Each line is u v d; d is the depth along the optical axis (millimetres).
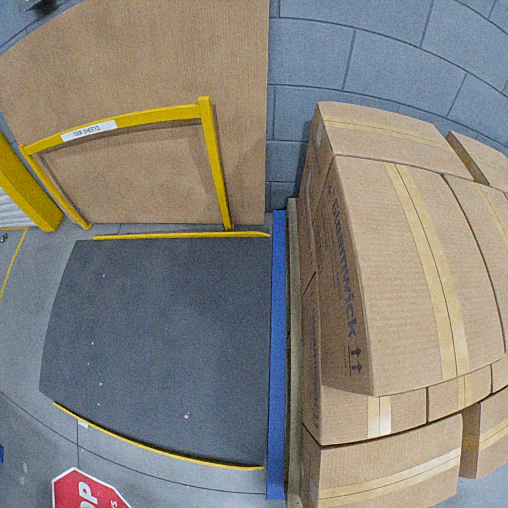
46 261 903
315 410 356
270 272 921
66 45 305
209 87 522
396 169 329
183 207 935
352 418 311
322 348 364
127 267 872
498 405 268
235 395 618
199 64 462
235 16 356
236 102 564
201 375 652
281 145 746
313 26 391
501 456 188
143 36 366
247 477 517
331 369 300
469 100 463
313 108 614
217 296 793
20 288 802
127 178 786
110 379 631
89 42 329
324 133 389
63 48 309
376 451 272
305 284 569
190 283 824
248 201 904
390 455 264
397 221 271
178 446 522
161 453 489
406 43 378
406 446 269
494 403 274
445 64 391
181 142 671
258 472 530
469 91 435
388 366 182
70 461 418
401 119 437
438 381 169
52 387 577
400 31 351
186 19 349
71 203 884
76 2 212
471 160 395
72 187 797
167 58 436
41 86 380
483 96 426
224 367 665
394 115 445
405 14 301
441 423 282
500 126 491
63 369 629
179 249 904
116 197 871
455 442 250
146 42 384
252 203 913
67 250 944
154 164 740
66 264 898
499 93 384
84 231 1008
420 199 296
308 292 523
